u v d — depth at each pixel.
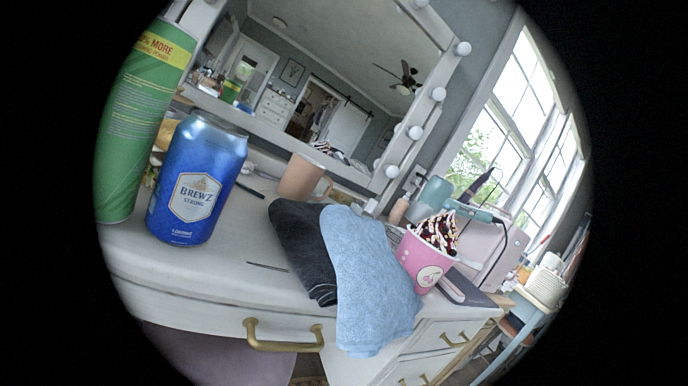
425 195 0.673
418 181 0.896
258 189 0.436
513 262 0.704
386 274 0.269
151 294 0.180
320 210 0.376
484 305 0.479
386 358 0.410
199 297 0.204
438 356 0.495
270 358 0.423
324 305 0.222
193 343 0.362
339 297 0.229
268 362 0.411
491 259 0.647
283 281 0.231
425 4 0.542
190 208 0.175
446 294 0.430
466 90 0.833
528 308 1.004
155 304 0.185
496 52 0.820
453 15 0.698
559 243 2.066
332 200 0.594
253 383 0.353
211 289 0.184
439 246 0.354
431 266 0.352
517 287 1.068
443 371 0.837
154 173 0.246
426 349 0.452
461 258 0.439
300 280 0.241
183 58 0.155
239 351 0.404
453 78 0.790
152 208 0.172
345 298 0.228
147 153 0.171
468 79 0.818
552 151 1.290
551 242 1.904
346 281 0.233
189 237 0.185
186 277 0.172
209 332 0.223
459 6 0.693
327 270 0.246
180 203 0.170
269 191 0.459
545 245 1.810
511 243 0.639
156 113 0.158
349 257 0.247
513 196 1.391
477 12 0.726
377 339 0.227
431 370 0.524
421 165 0.880
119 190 0.156
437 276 0.361
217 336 0.408
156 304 0.185
